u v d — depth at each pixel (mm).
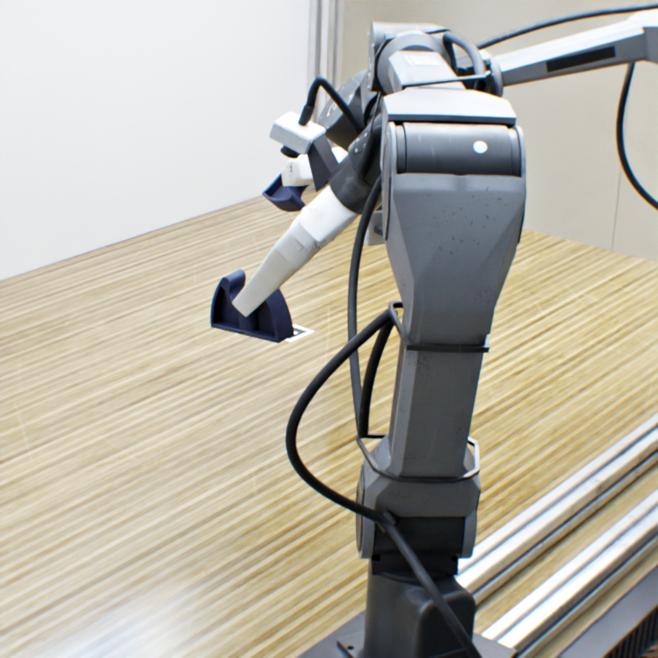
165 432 1528
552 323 1862
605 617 1233
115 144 2039
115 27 1979
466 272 874
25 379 1639
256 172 2311
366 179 1181
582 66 1407
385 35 1106
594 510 1396
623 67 3107
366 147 1163
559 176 3280
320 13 2311
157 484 1421
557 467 1486
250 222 2205
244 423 1556
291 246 1197
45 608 1208
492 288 878
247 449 1499
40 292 1897
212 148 2210
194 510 1376
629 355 1772
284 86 2311
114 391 1619
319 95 2348
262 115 2286
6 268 1933
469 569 1246
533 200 3340
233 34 2180
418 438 964
